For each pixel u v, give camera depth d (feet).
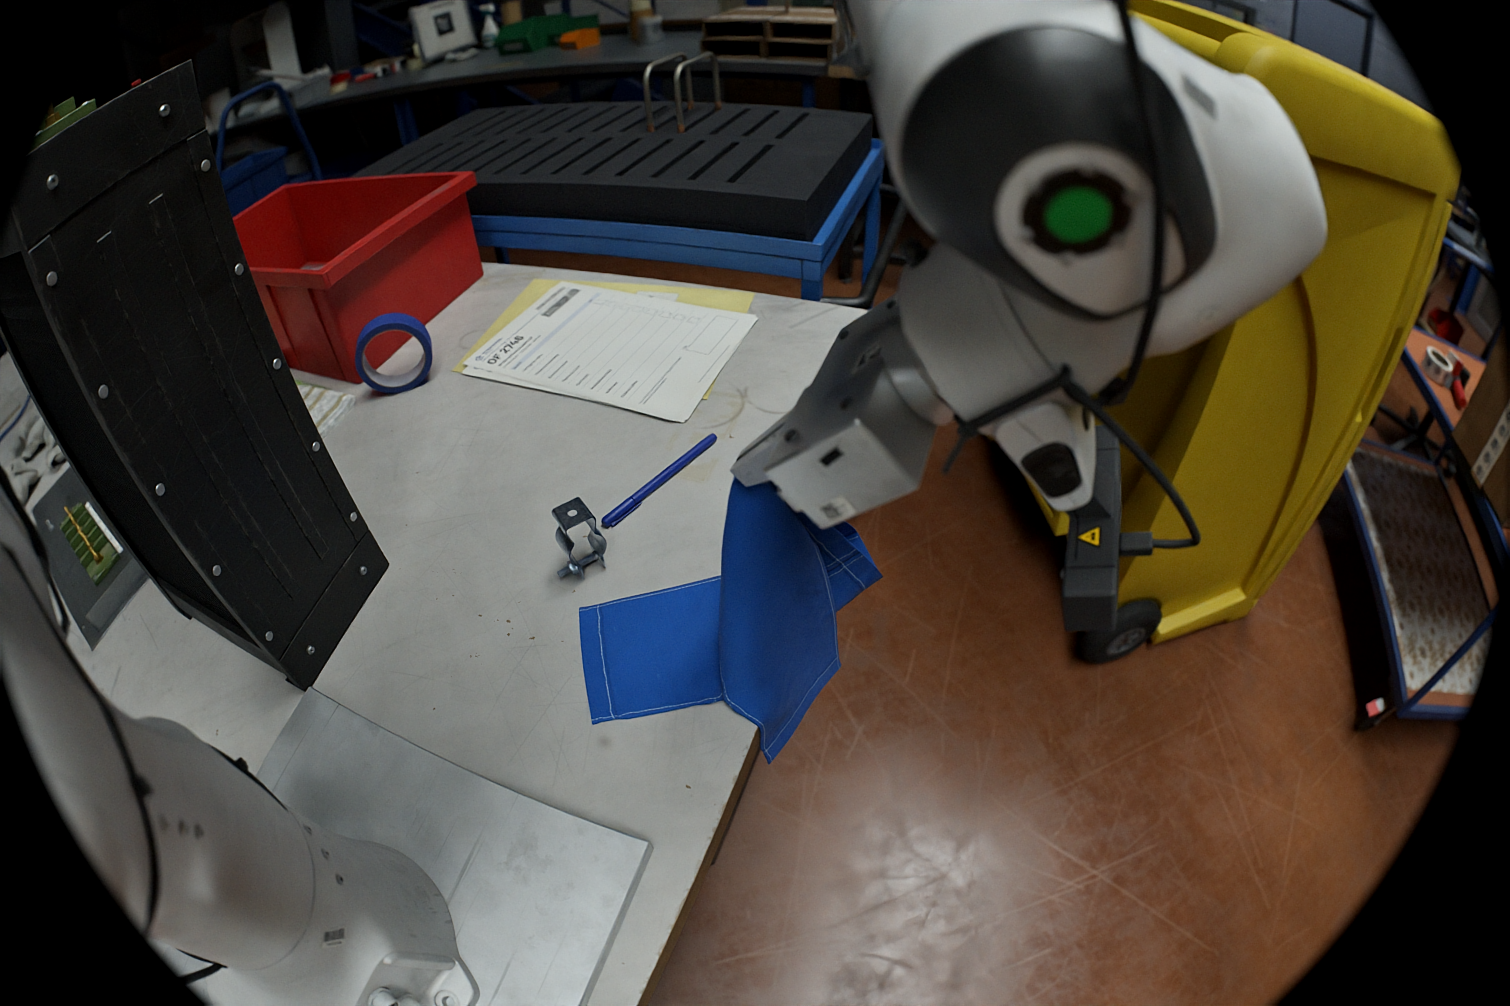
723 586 1.457
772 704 1.563
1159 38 0.481
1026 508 5.686
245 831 0.633
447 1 9.246
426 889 1.101
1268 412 3.049
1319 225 0.529
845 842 3.712
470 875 1.176
